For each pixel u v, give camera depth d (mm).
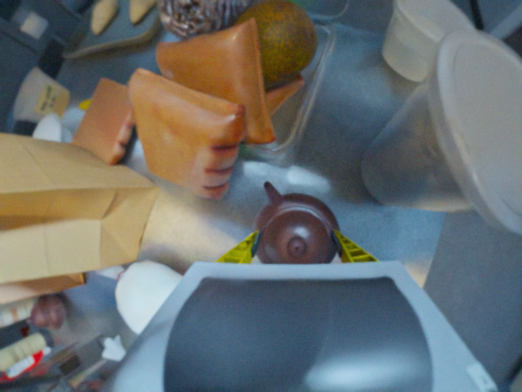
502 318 1068
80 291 211
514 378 1081
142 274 149
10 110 441
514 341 1069
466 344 1088
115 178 145
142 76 88
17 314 157
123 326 209
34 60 449
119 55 194
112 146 159
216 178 147
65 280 178
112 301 208
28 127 872
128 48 193
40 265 79
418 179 126
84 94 198
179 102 95
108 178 136
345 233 194
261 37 93
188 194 198
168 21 88
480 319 1077
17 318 156
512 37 926
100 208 135
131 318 131
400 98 186
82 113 200
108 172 145
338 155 191
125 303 133
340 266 67
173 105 95
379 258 194
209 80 103
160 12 81
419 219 191
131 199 167
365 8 180
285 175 194
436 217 190
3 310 131
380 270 62
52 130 176
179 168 136
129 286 139
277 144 192
